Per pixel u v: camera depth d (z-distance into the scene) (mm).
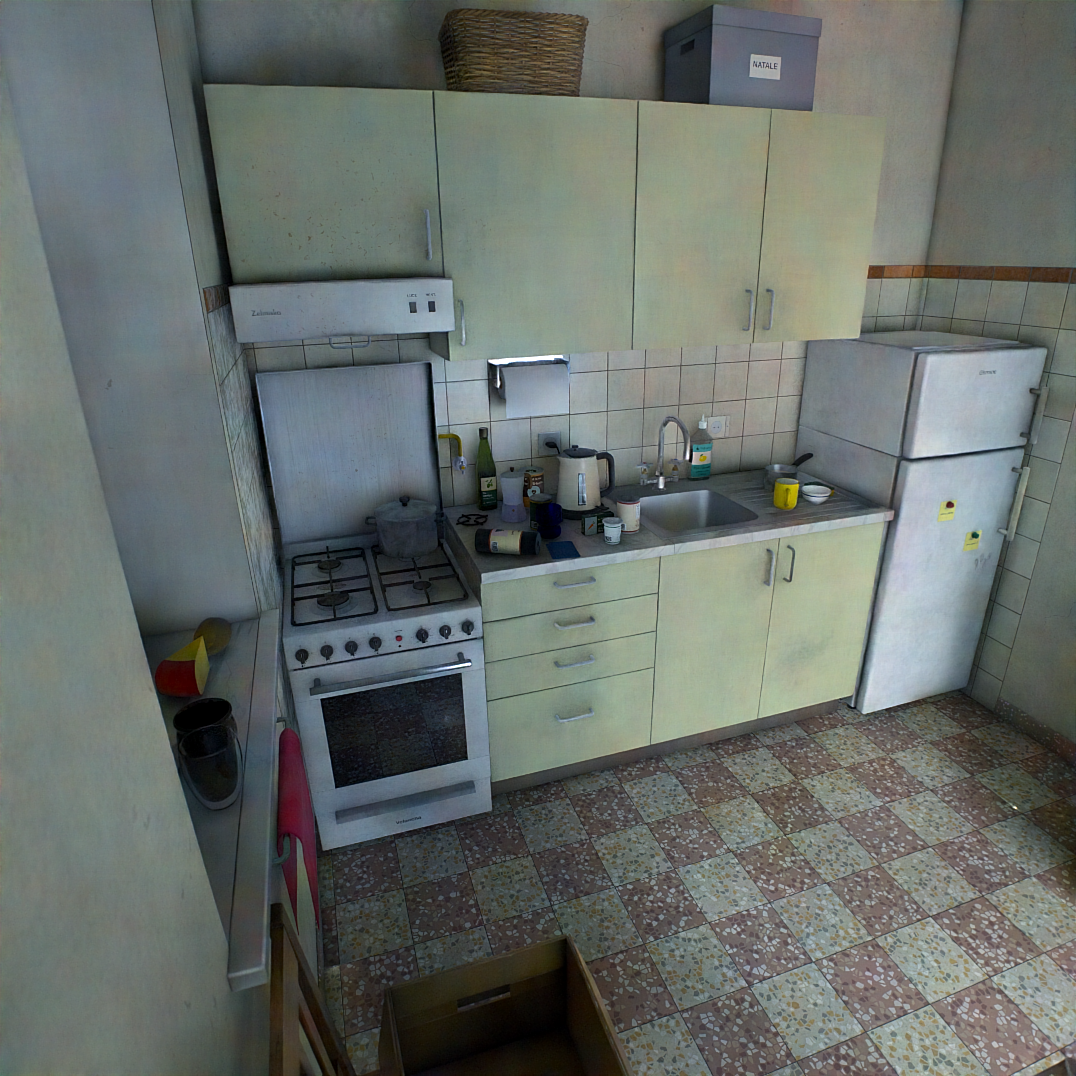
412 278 1906
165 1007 571
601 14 2112
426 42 1998
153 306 1340
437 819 2218
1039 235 2331
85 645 522
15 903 362
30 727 412
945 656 2739
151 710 668
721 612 2346
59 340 550
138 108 1222
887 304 2803
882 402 2405
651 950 1846
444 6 1979
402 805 2114
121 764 562
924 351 2257
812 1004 1690
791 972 1772
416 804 2129
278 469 2247
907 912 1925
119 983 484
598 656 2251
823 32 2339
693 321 2215
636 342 2181
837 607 2510
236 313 1692
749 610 2382
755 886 2028
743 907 1962
